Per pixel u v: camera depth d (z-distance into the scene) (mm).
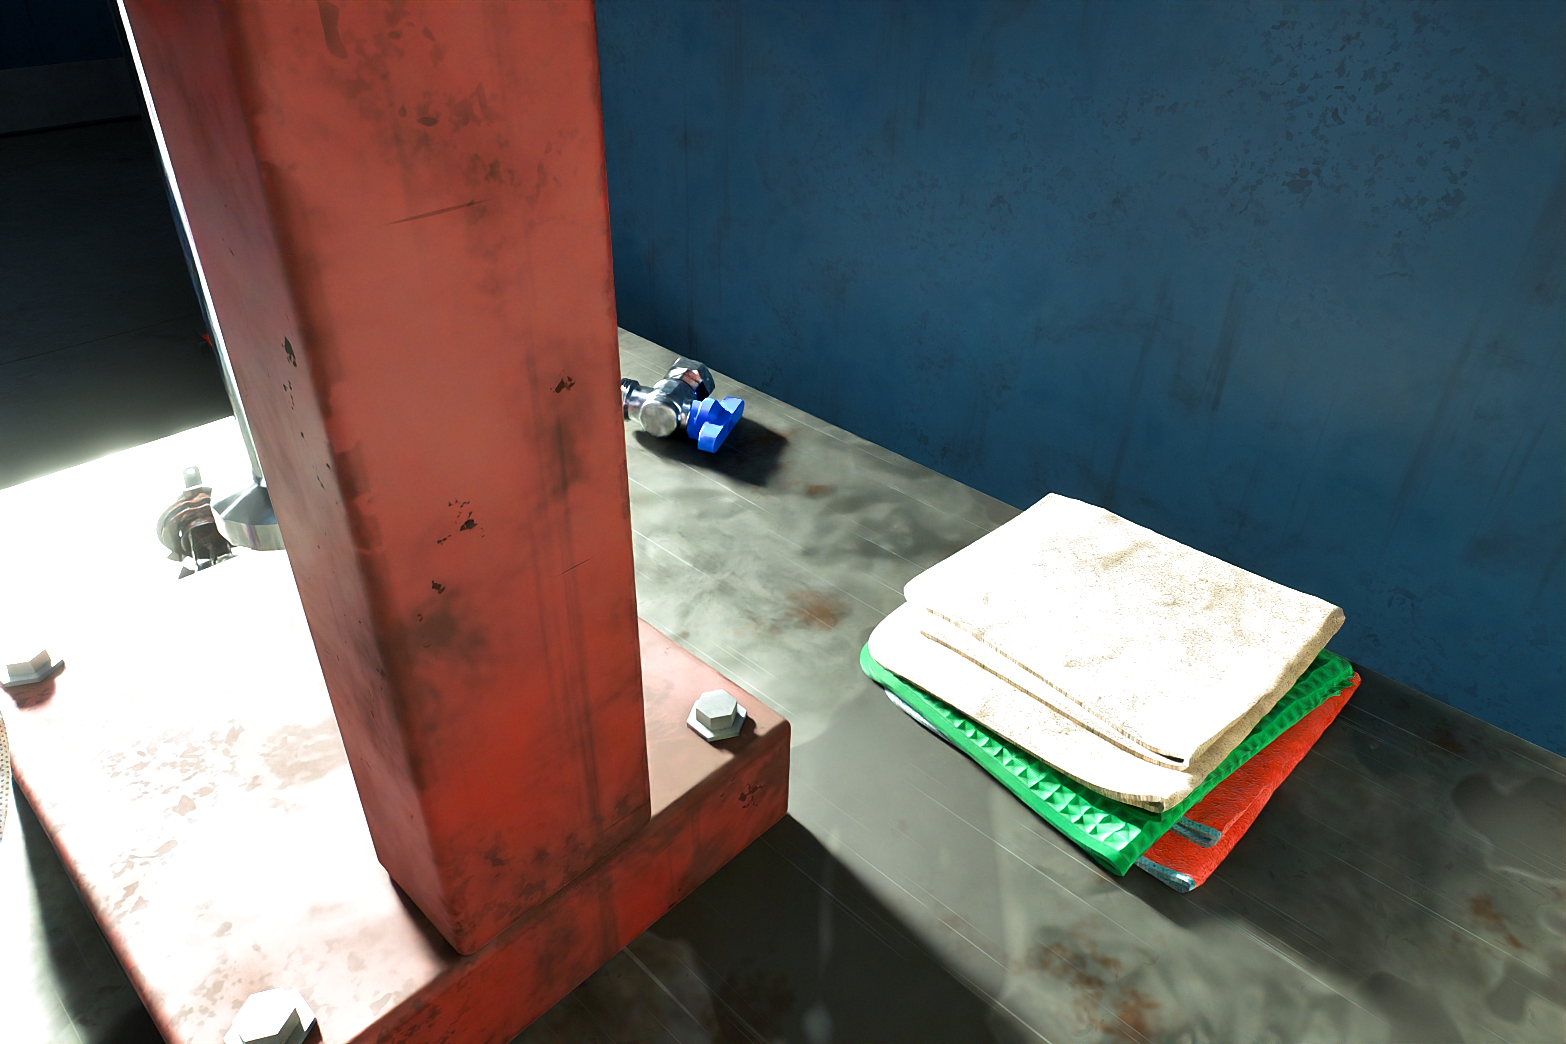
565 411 233
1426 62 452
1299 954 352
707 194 801
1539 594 504
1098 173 576
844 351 765
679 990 336
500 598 241
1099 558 498
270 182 170
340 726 278
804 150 716
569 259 218
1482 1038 328
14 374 2631
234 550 532
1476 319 477
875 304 726
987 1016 331
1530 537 497
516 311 213
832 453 629
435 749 245
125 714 364
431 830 258
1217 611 465
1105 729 405
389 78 175
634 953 346
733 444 636
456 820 260
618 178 868
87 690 374
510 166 199
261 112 164
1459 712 452
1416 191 474
